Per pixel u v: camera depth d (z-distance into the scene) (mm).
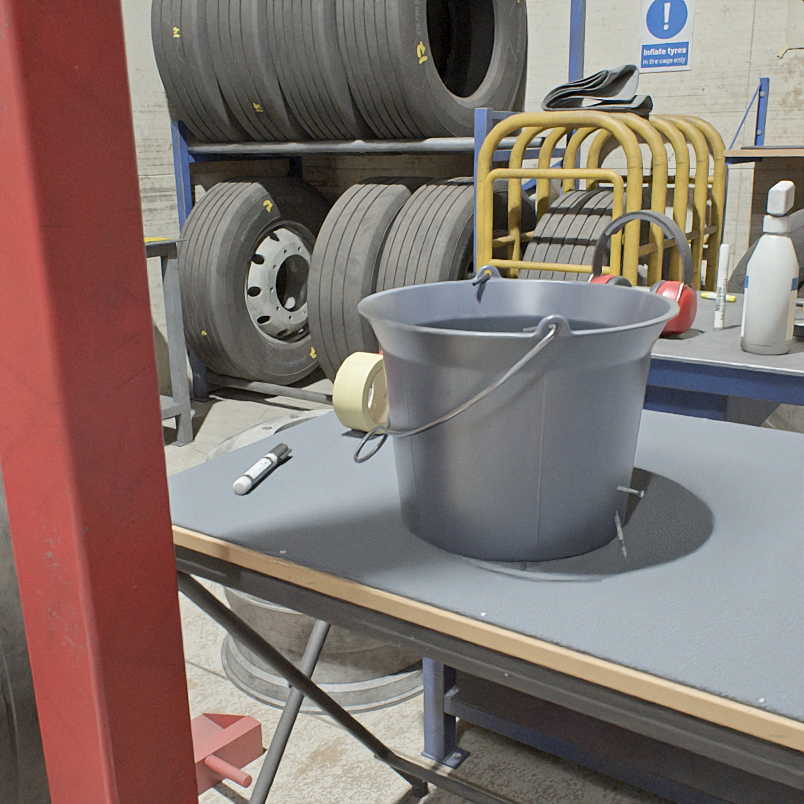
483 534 838
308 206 4360
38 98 629
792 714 617
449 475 833
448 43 3974
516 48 3807
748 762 663
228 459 1135
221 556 913
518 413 787
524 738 1672
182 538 942
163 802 834
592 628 728
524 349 756
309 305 3643
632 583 800
